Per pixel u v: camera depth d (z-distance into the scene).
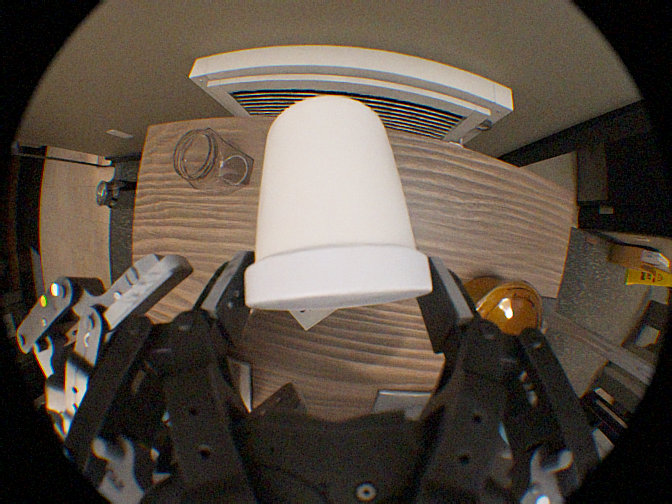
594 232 0.869
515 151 0.449
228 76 0.295
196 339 0.050
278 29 0.226
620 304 0.956
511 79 0.223
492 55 0.193
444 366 0.065
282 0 0.167
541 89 0.207
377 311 0.314
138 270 0.060
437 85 0.264
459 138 0.399
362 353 0.324
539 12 0.084
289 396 0.078
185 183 0.313
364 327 0.319
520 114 0.300
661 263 0.460
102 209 1.182
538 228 0.280
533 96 0.233
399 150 0.286
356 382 0.331
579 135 0.236
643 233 0.421
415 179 0.289
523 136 0.371
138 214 0.327
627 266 0.784
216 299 0.065
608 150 0.598
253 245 0.316
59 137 0.441
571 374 1.068
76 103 0.273
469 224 0.290
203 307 0.062
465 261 0.297
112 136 0.619
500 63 0.201
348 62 0.264
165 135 0.306
